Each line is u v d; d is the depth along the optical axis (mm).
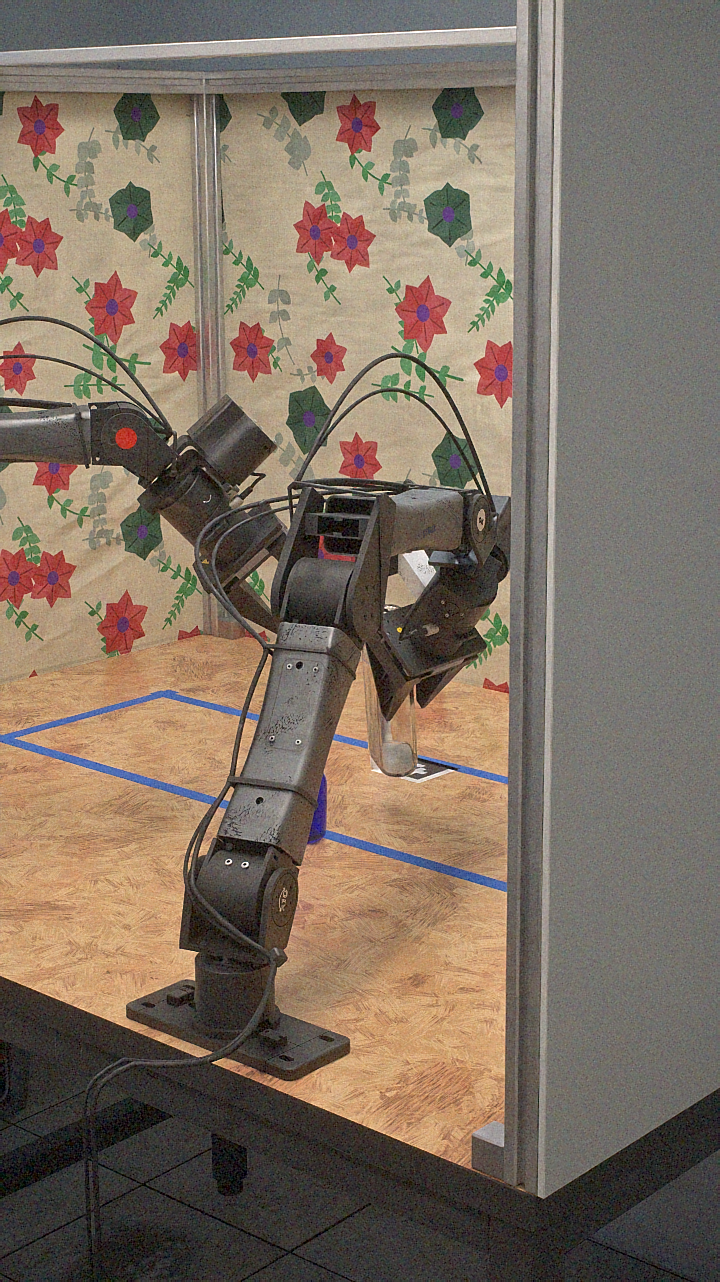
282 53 2220
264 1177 3224
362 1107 1535
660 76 1301
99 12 3895
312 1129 1546
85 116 2688
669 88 1310
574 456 1294
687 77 1323
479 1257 2990
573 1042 1398
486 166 2539
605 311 1295
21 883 2001
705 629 1444
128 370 1996
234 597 2071
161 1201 3153
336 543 1804
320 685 1685
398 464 2724
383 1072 1592
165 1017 1669
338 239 2723
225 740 2470
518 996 1384
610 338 1304
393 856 2068
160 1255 3001
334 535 1743
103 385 2782
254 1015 1580
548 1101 1386
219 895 1622
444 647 2031
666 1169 1552
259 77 2726
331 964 1800
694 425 1393
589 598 1331
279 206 2783
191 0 3794
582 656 1335
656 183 1316
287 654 1704
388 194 2652
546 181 1247
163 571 2919
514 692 1336
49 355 2704
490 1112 1526
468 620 1997
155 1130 3379
